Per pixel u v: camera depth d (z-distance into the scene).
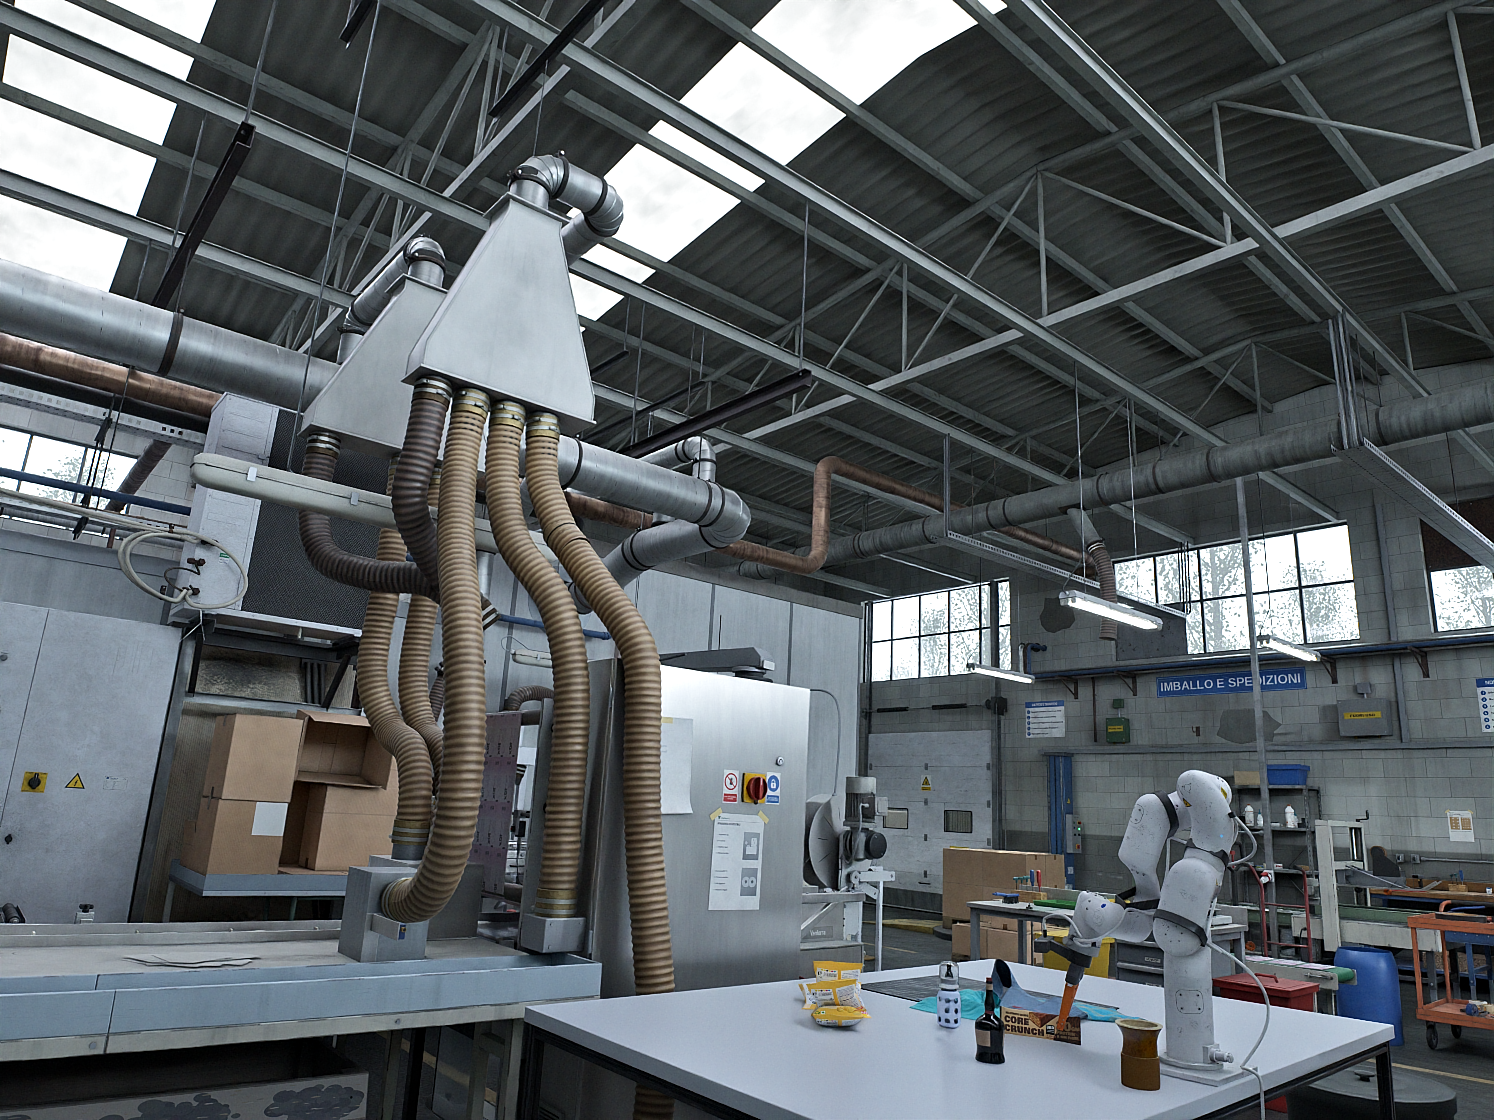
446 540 2.850
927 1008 2.488
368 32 6.490
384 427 3.717
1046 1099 1.717
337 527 5.597
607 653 8.119
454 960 2.577
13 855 4.607
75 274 8.825
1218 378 11.187
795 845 3.263
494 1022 2.998
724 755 3.130
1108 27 6.291
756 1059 1.905
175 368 4.068
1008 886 11.039
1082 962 2.175
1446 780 9.581
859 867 4.072
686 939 2.918
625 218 8.389
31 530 9.758
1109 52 6.501
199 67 6.679
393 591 3.342
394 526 3.223
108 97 6.871
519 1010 2.405
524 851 5.756
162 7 6.181
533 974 2.447
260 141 7.350
